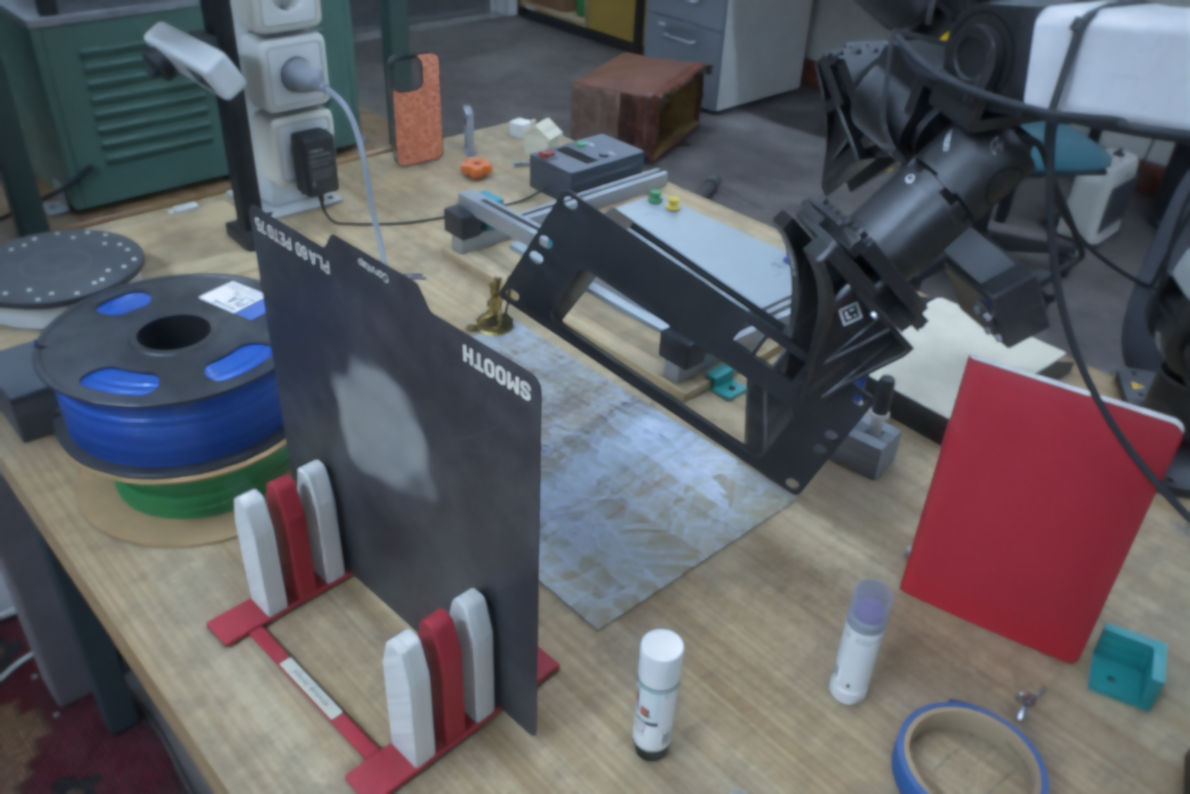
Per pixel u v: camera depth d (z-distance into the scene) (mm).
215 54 993
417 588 677
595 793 614
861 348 663
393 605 718
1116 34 504
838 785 626
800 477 705
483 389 524
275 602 710
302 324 648
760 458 706
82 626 1369
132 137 1352
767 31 3941
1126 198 3093
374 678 679
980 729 658
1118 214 3111
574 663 697
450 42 4660
